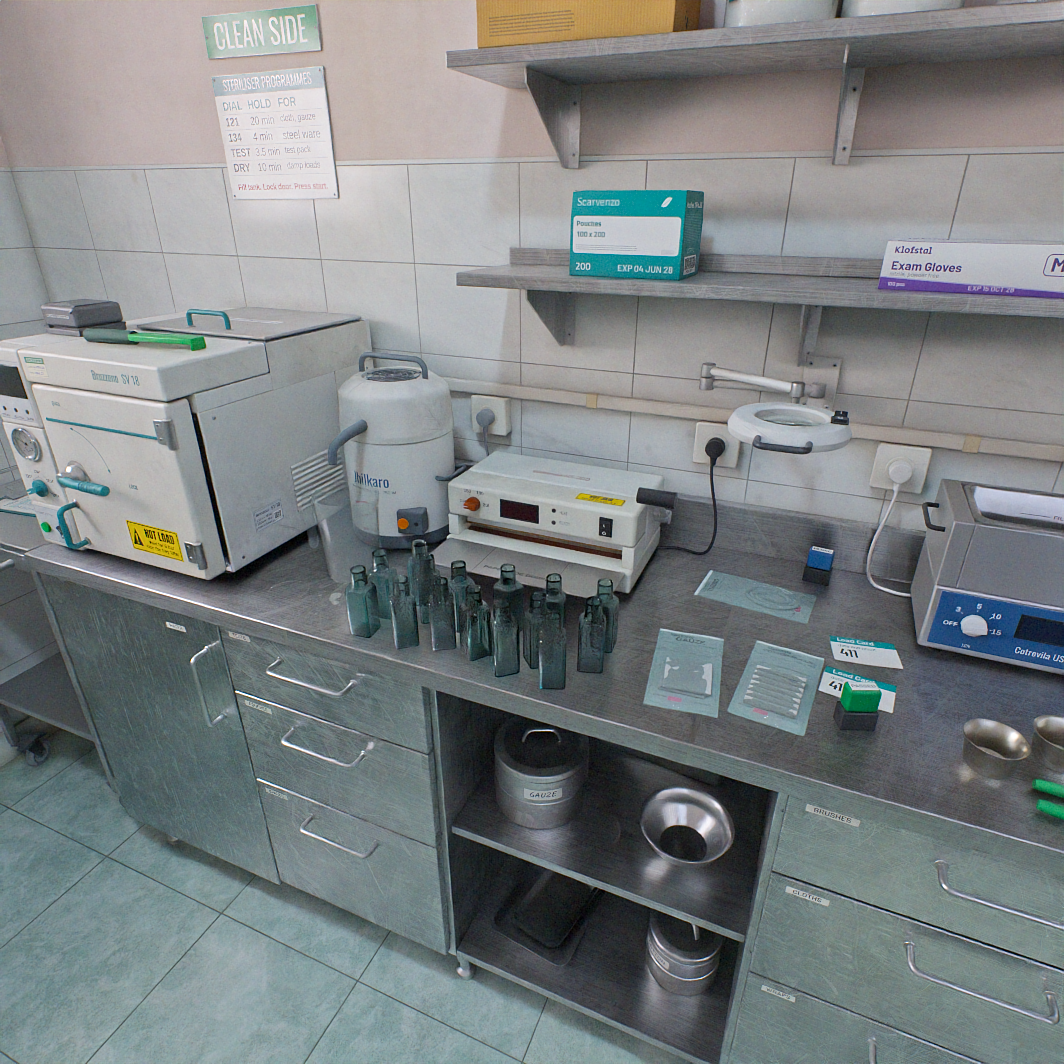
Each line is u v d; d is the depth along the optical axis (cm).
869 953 94.6
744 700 97.2
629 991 133.7
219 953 155.0
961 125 101.4
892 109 103.9
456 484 130.1
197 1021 142.2
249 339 128.1
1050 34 82.5
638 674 103.8
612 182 123.6
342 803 131.8
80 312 128.1
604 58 97.6
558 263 132.4
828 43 87.8
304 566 134.1
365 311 155.3
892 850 86.3
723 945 142.1
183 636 130.2
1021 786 84.2
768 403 108.9
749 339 125.2
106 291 185.2
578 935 140.8
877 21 83.1
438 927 136.2
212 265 167.3
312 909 164.8
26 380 121.1
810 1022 104.9
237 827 152.6
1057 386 109.6
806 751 89.4
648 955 136.0
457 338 148.8
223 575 130.7
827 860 91.0
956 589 103.3
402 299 150.3
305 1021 142.3
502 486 128.8
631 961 139.0
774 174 113.2
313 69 136.7
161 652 135.6
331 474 149.6
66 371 115.4
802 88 107.2
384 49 130.2
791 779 86.2
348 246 150.3
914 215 108.0
